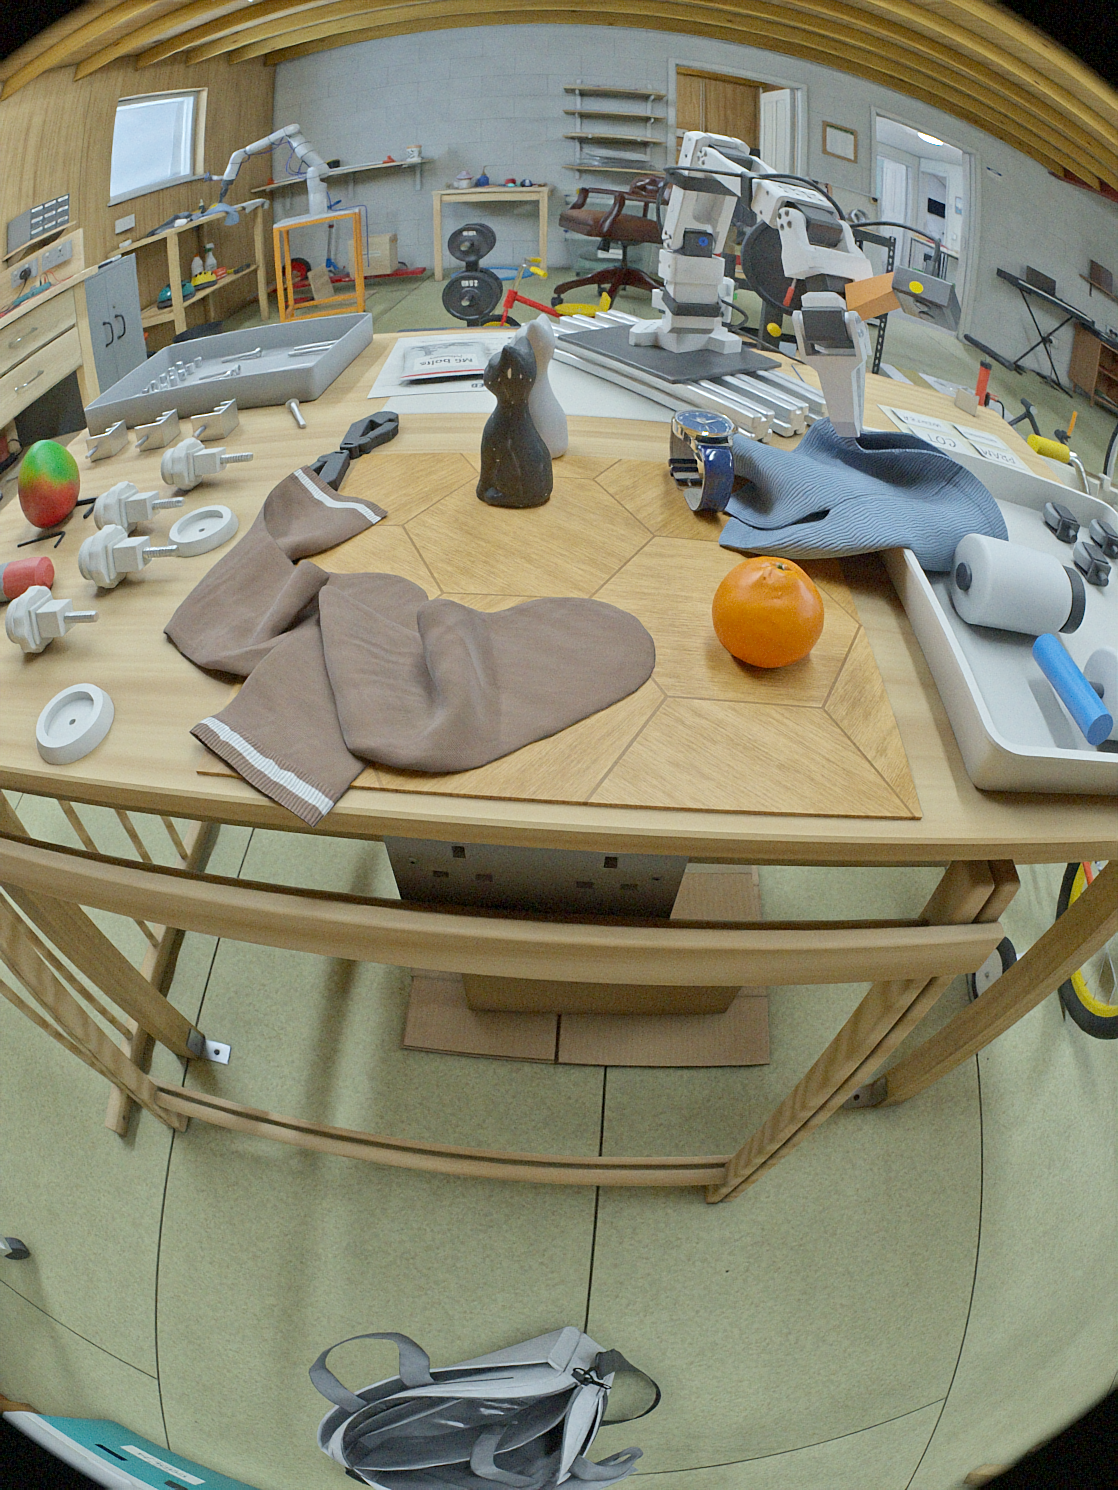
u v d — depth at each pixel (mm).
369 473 508
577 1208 792
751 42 2331
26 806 1196
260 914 357
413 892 392
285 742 328
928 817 308
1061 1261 559
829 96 2731
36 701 354
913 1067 775
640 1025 967
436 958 366
